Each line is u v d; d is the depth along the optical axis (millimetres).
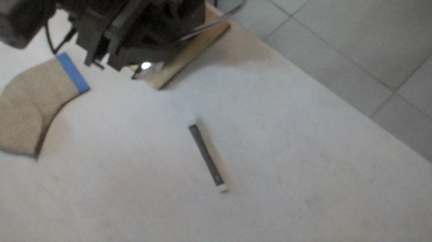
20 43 745
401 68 1972
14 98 1055
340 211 988
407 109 1915
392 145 1034
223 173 1011
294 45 2000
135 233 970
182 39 759
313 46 2000
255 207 989
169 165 1016
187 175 1009
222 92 1070
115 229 972
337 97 1069
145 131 1039
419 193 1002
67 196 993
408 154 1028
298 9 2056
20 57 1093
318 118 1053
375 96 1931
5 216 978
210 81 1078
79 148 1026
